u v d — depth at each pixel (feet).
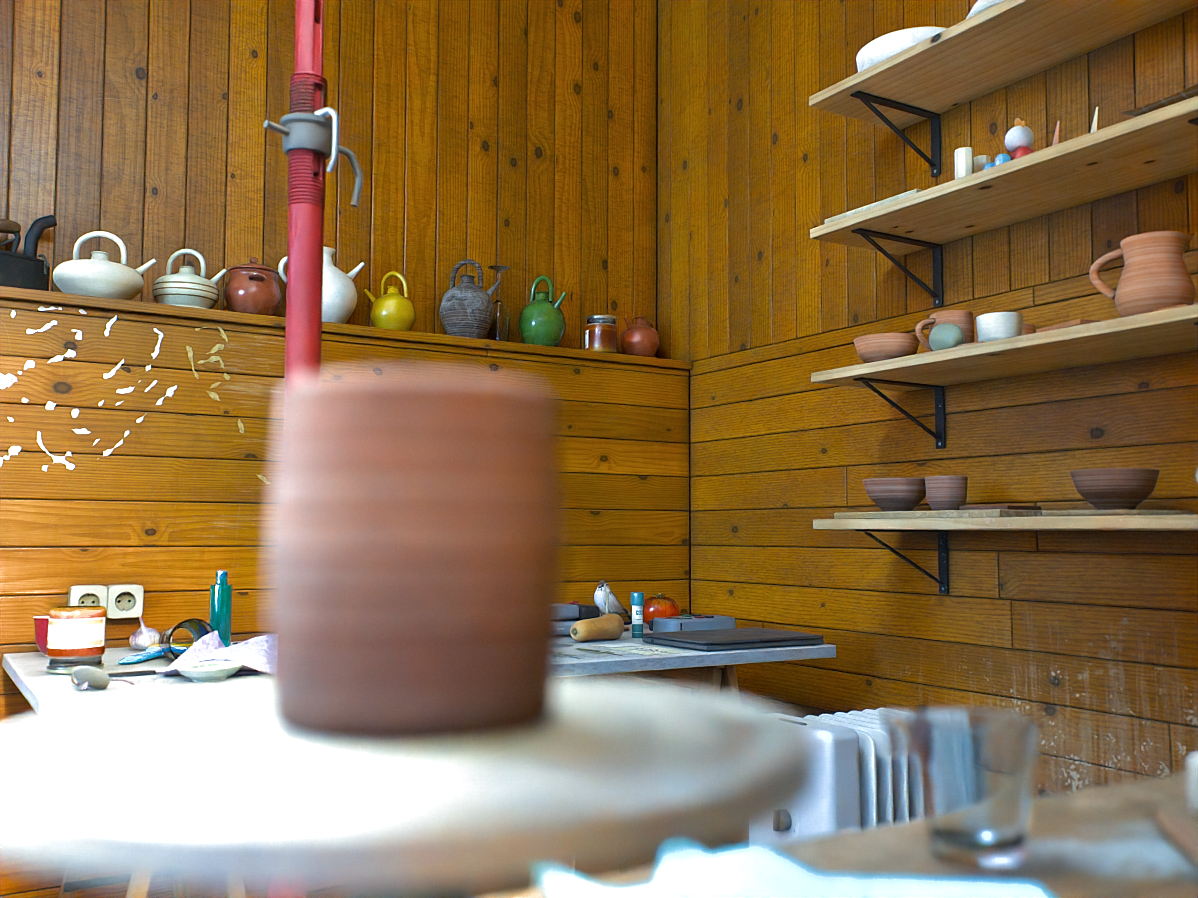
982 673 7.191
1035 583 6.884
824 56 8.735
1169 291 5.596
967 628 7.305
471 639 0.907
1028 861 1.877
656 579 9.733
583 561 9.347
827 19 8.728
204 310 7.791
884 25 8.202
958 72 7.016
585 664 6.563
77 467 7.348
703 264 9.963
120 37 8.172
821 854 1.901
